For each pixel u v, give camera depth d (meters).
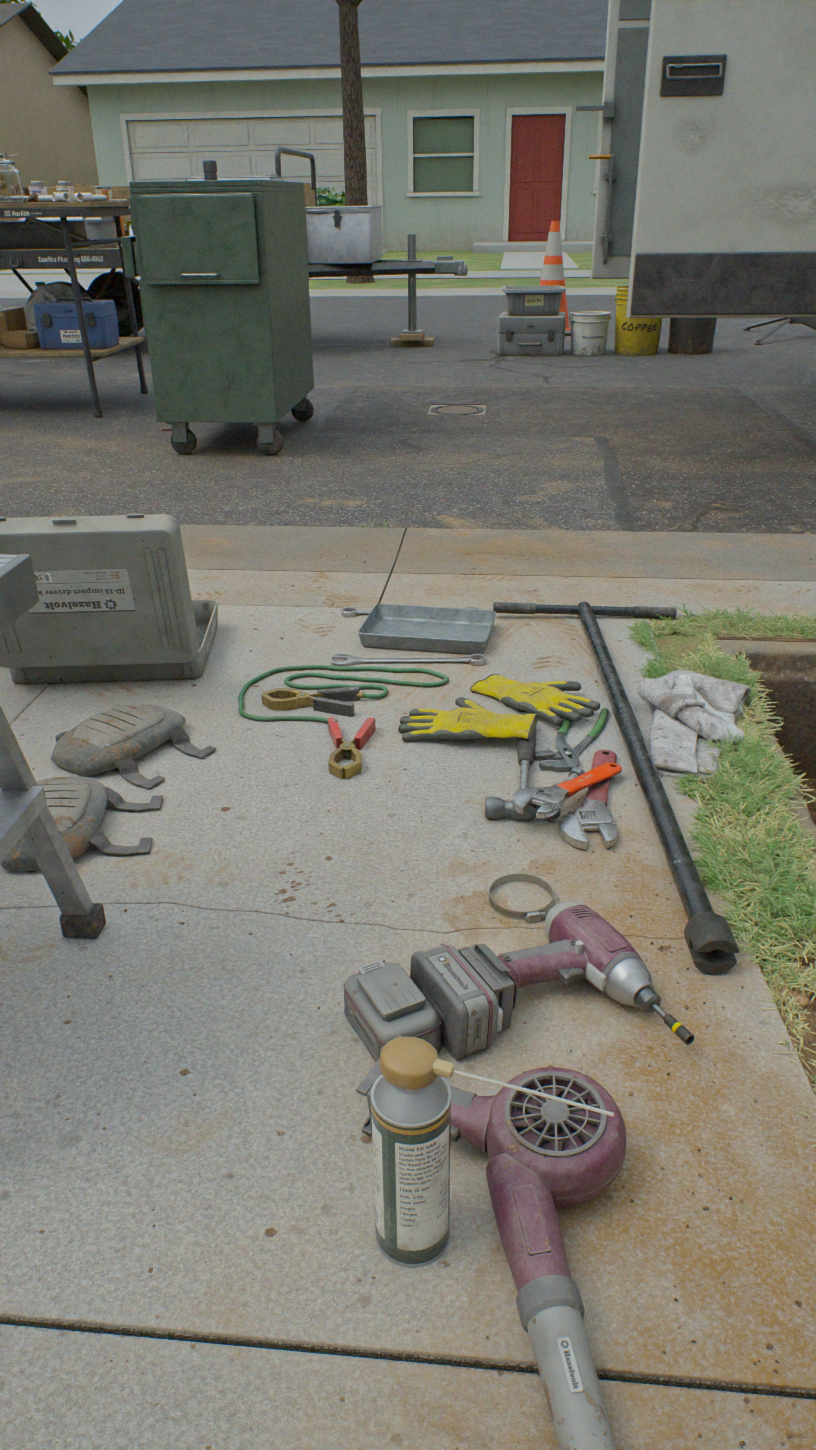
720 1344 0.838
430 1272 0.898
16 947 1.299
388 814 1.569
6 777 1.201
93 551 1.783
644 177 3.130
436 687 1.975
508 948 1.285
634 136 4.640
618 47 4.496
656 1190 0.969
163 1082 1.096
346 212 6.167
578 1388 0.764
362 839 1.508
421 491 3.363
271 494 3.354
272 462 3.766
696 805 1.580
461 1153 1.010
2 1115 1.060
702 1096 1.070
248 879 1.423
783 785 1.611
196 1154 1.013
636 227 3.194
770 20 2.924
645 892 1.384
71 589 1.831
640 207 3.167
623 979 1.159
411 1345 0.841
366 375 5.610
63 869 1.265
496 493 3.327
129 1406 0.801
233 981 1.237
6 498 3.354
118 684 2.007
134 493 3.390
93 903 1.323
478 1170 0.992
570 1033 1.153
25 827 1.174
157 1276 0.898
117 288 7.198
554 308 6.139
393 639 2.126
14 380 5.619
